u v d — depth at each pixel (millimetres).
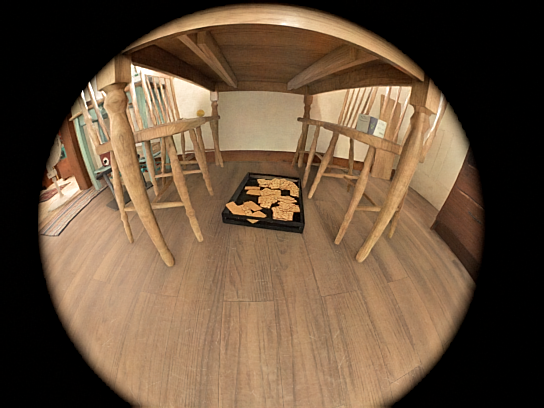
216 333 358
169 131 349
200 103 1059
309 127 1248
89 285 378
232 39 269
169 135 359
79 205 834
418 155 263
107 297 368
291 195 905
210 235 655
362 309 405
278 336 361
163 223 703
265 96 1066
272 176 1158
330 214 807
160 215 752
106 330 280
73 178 1634
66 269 390
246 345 339
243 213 747
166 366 260
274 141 1336
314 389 240
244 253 589
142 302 391
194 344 325
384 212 409
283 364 299
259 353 323
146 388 195
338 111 1130
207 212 781
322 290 472
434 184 995
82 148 758
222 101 1071
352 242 646
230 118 1178
